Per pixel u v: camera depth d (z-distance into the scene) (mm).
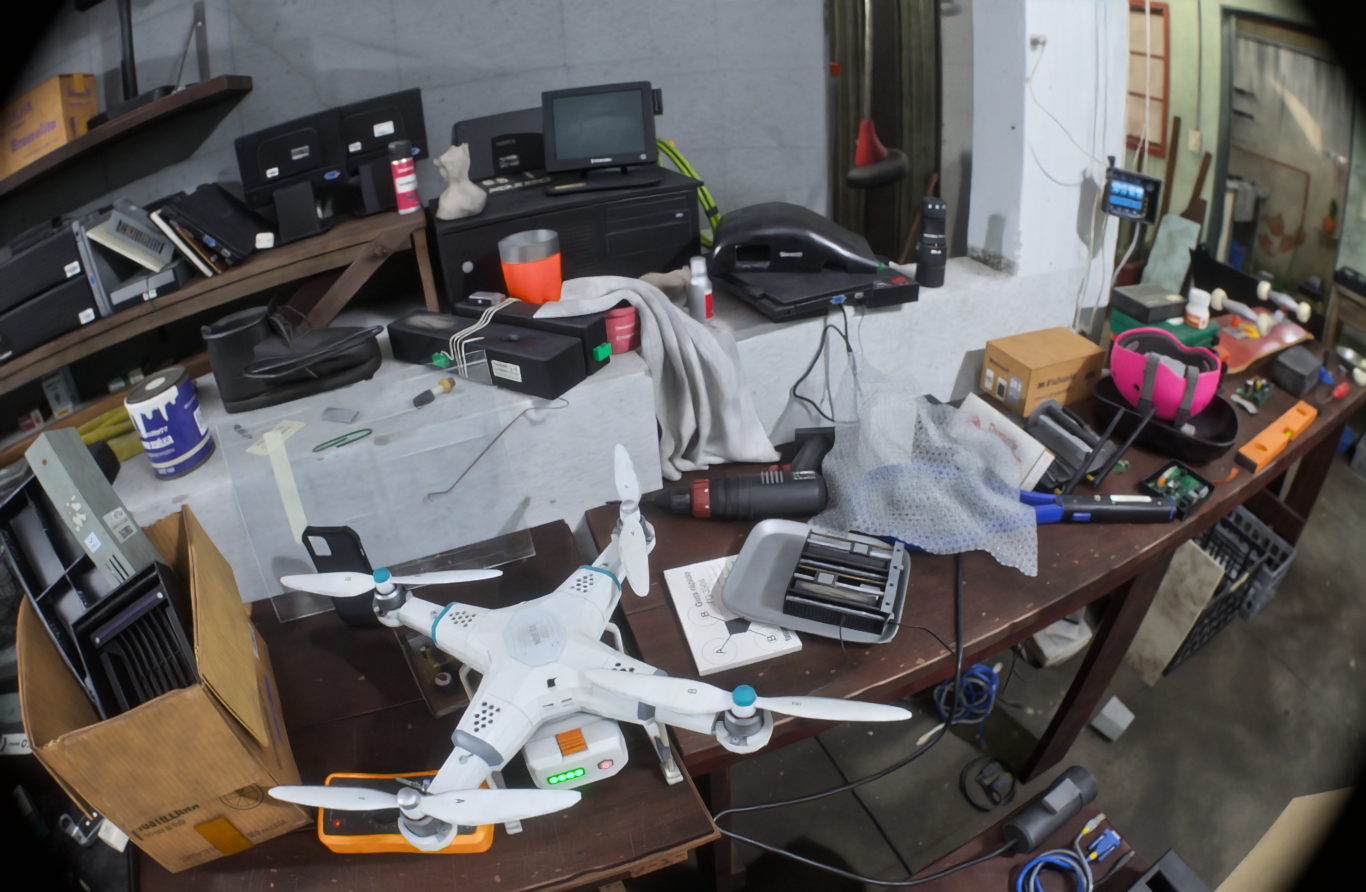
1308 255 3834
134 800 369
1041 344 1124
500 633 527
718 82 1332
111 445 796
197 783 404
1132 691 1426
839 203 3143
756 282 985
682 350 940
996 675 1566
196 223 836
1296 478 1475
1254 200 3961
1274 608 1522
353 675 697
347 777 538
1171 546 867
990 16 968
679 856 551
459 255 1003
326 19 961
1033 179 1068
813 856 1214
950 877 677
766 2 1270
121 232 809
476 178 1204
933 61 2923
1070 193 1121
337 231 999
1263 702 1255
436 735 630
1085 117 1047
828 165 1529
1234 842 953
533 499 917
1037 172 1064
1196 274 1823
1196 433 998
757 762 1439
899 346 1124
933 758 1387
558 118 1061
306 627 761
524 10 1109
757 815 1317
